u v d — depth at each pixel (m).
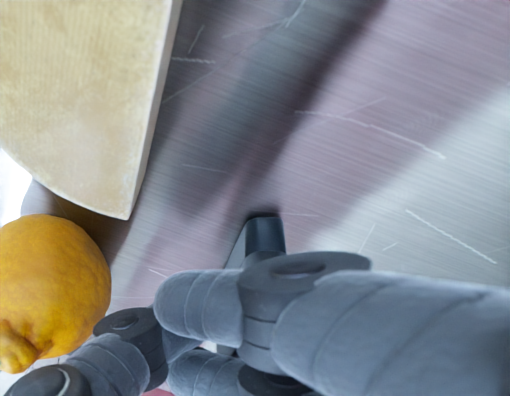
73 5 0.054
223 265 0.126
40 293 0.101
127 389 0.078
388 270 0.105
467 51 0.060
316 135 0.079
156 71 0.058
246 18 0.065
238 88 0.076
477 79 0.063
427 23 0.059
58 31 0.057
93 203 0.088
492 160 0.073
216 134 0.086
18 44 0.061
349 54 0.065
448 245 0.092
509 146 0.070
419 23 0.059
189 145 0.090
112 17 0.053
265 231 0.096
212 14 0.066
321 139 0.079
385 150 0.077
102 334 0.091
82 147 0.075
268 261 0.063
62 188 0.088
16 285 0.101
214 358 0.086
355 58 0.066
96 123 0.069
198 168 0.095
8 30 0.060
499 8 0.055
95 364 0.077
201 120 0.084
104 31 0.055
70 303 0.105
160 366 0.091
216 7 0.065
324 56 0.067
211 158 0.092
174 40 0.072
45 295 0.101
